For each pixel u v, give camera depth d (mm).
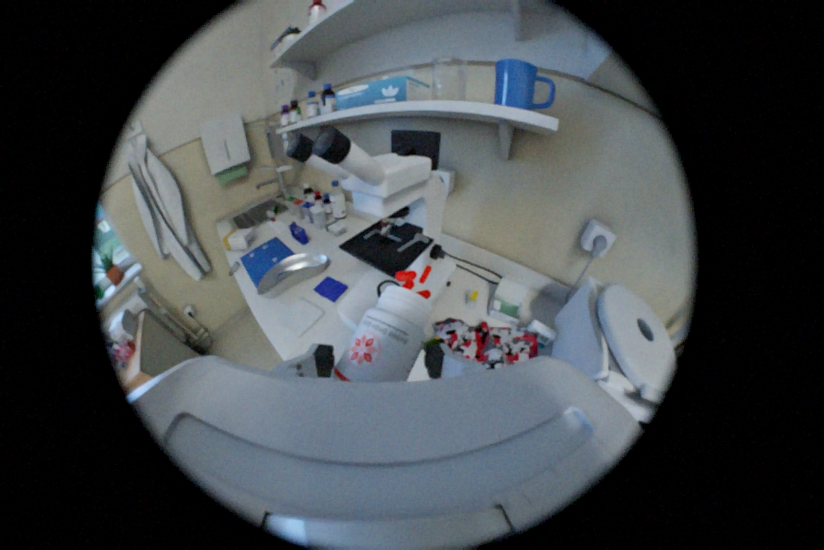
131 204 368
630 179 191
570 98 202
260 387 51
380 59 385
